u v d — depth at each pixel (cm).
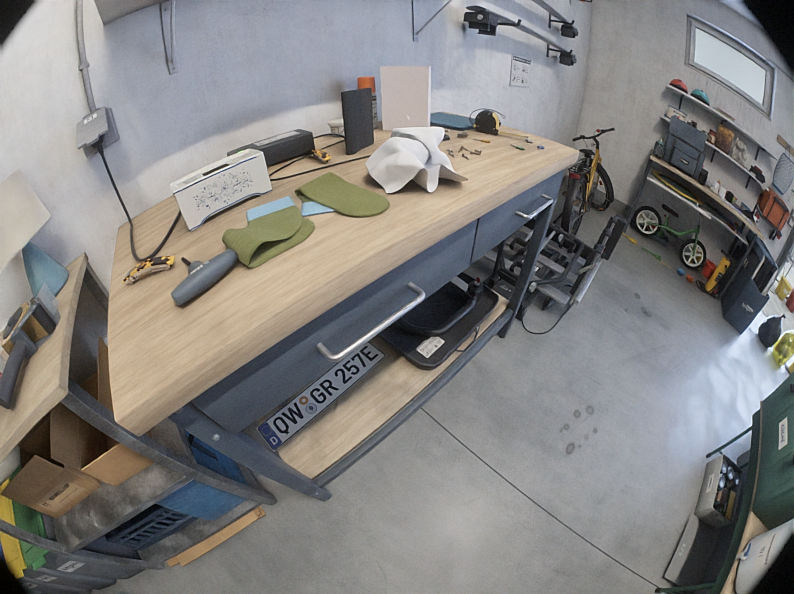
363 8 53.2
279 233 34.2
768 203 71.0
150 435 49.7
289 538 74.4
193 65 38.8
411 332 108.9
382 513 82.3
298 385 37.4
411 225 35.7
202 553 62.7
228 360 24.9
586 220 212.4
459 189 43.1
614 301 145.4
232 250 30.2
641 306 141.3
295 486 59.2
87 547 29.9
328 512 82.3
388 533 77.1
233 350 24.8
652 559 46.8
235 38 40.7
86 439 37.6
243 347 25.5
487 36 85.8
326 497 82.2
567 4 99.0
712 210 128.9
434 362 101.8
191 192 35.4
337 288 30.7
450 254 47.2
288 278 29.5
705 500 49.7
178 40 32.1
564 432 97.1
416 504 84.3
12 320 18.5
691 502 56.4
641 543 54.5
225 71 45.0
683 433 81.7
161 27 27.0
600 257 141.0
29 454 26.9
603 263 170.9
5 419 11.7
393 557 70.8
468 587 60.7
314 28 50.6
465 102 103.2
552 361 121.3
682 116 113.5
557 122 177.3
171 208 47.1
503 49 96.2
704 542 36.6
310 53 55.2
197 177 37.6
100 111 26.4
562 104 168.1
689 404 91.0
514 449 95.4
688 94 103.3
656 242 194.8
